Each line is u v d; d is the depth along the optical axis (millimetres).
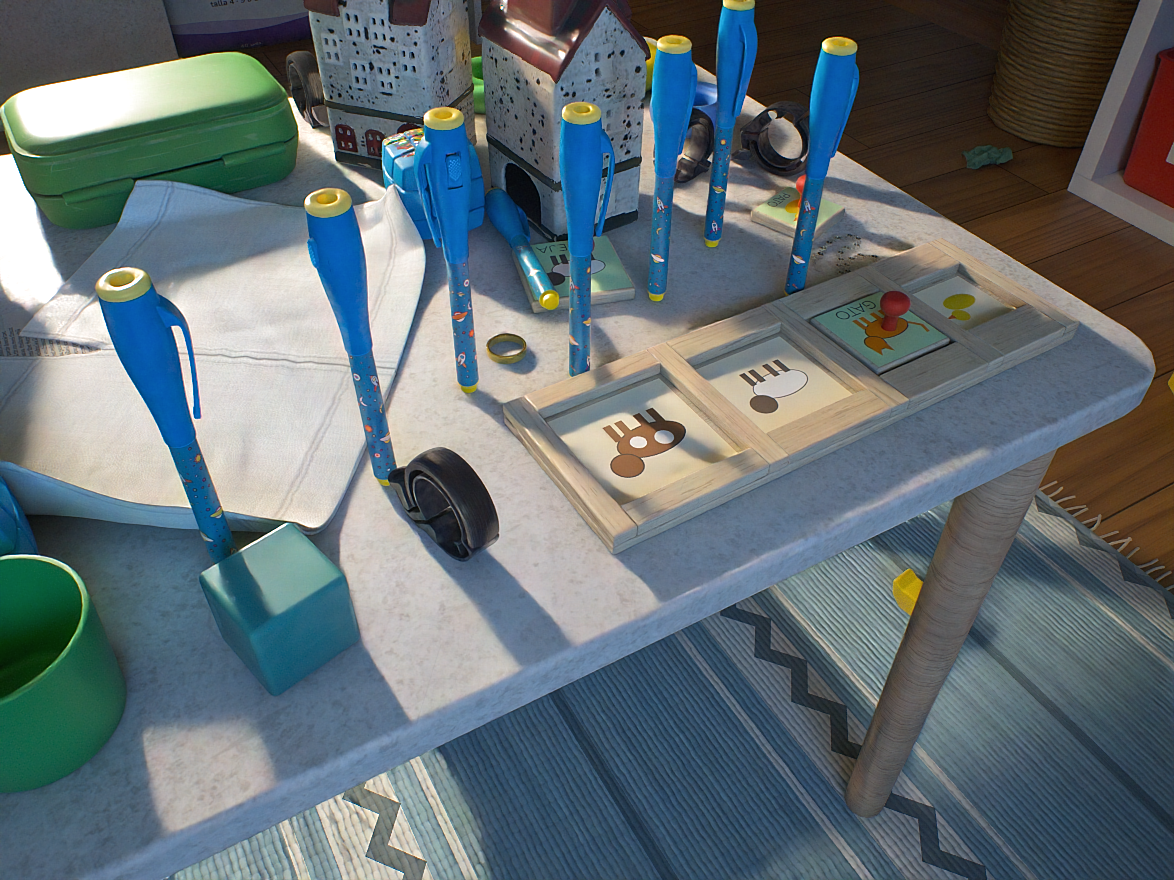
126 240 589
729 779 892
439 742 365
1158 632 1019
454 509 384
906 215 626
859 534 438
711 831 856
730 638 1007
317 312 537
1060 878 828
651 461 446
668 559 411
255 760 341
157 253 579
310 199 342
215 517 373
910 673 718
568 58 514
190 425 344
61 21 1767
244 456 451
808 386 487
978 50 2219
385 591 397
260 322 529
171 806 329
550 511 431
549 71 522
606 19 517
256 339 517
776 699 955
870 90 2049
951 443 466
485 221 616
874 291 539
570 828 857
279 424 468
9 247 588
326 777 342
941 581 650
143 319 306
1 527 357
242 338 518
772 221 607
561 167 413
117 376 493
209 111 599
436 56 606
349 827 856
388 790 882
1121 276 1530
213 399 481
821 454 455
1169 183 1603
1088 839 854
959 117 1955
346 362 504
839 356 495
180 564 407
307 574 352
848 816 867
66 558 408
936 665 701
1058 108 1806
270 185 648
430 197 570
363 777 353
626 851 842
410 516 424
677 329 532
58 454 449
